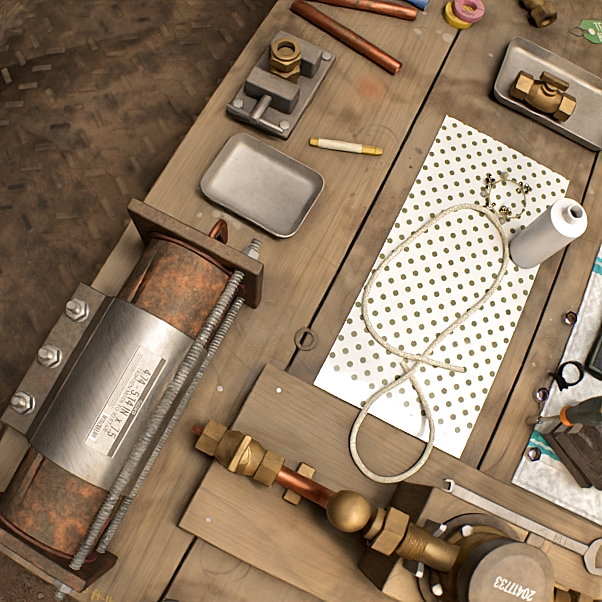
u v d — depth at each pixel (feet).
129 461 2.085
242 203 2.859
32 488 2.078
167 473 2.549
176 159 2.928
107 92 6.191
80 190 5.896
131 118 6.113
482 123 3.022
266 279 2.781
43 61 6.289
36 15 6.458
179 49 6.344
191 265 2.299
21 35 6.383
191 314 2.287
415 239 2.836
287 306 2.751
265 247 2.821
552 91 2.861
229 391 2.647
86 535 2.119
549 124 2.976
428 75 3.089
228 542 2.364
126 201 5.874
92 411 2.127
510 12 3.229
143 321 2.216
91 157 5.991
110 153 5.999
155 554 2.457
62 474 2.085
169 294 2.266
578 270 2.827
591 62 3.162
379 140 2.978
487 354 2.700
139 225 2.407
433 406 2.636
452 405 2.638
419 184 2.910
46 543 2.030
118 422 2.130
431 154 2.954
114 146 6.027
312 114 3.008
